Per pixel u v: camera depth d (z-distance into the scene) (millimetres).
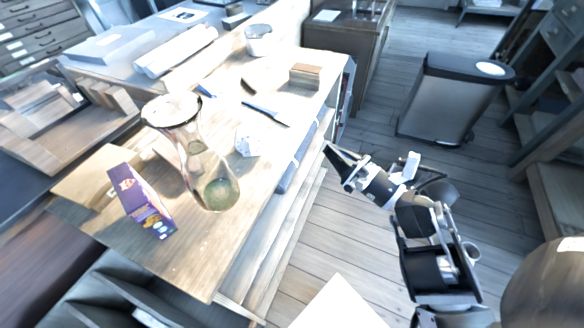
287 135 672
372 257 1282
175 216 513
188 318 778
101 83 724
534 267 176
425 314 314
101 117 739
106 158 563
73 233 695
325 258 1288
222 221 501
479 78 1365
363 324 711
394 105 2177
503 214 1421
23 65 1831
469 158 1723
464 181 1590
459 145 1789
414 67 2626
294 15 1556
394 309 1120
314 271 1245
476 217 1415
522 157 1558
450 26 3355
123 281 781
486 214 1425
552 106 1824
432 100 1573
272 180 568
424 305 345
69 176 530
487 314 286
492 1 3075
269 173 583
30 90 640
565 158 1480
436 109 1607
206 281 423
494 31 3188
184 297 874
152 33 1177
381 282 1199
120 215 519
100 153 576
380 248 1313
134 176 432
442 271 306
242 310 663
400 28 3372
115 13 2808
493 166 1666
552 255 161
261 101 788
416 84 1622
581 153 1466
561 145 1283
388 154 1777
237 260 711
